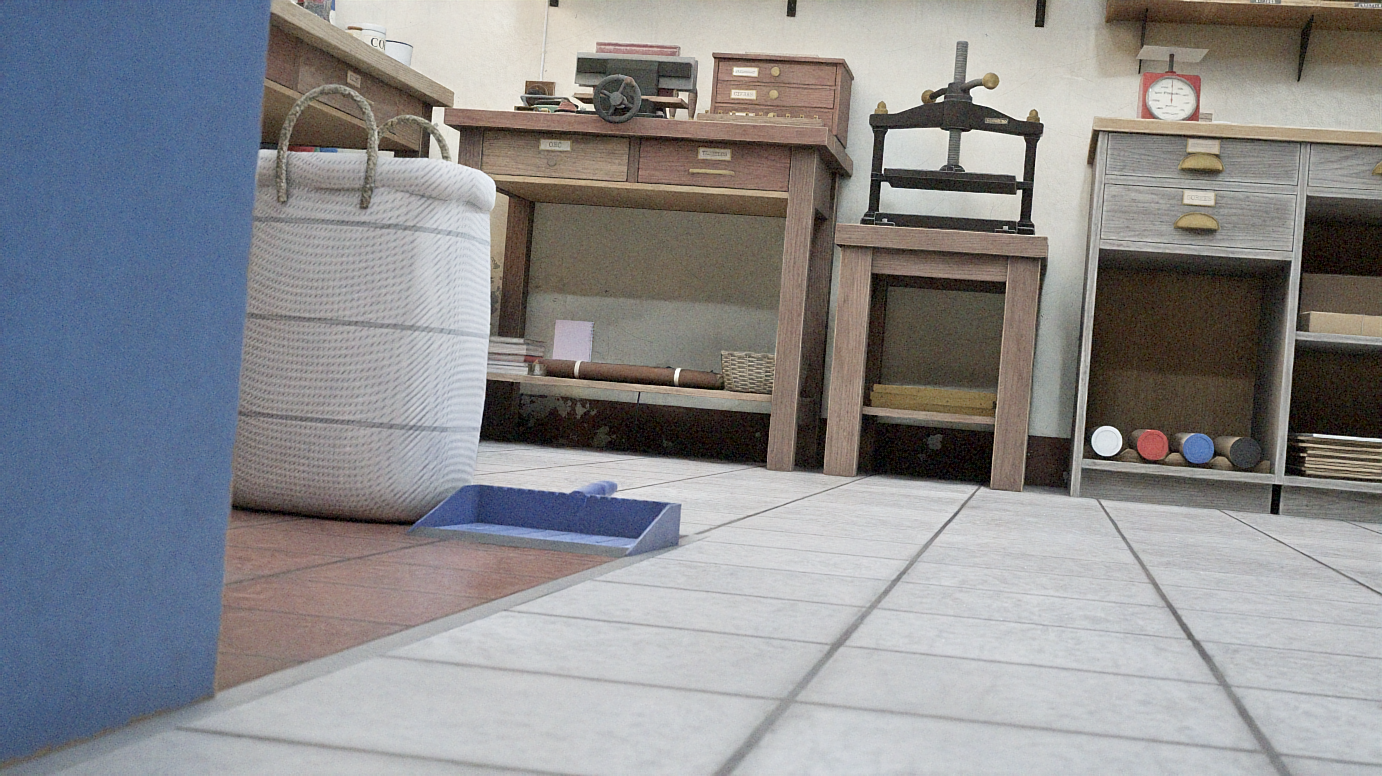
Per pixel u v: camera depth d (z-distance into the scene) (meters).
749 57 4.956
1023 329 4.546
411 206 2.148
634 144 4.719
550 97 4.989
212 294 0.946
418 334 2.150
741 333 5.239
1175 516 3.920
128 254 0.857
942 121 4.811
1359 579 2.525
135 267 0.864
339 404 2.148
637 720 1.026
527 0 5.368
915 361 5.149
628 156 4.724
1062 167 5.085
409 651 1.209
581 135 4.745
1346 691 1.378
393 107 4.606
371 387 2.144
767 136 4.607
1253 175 4.413
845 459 4.620
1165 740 1.098
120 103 0.838
